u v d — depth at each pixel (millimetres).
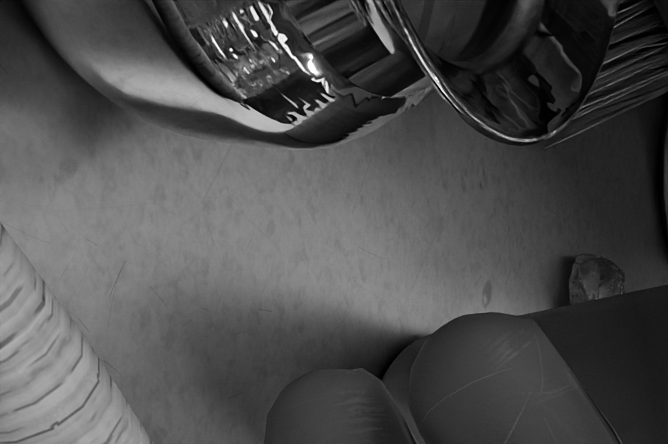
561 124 189
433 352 105
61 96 210
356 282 289
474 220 337
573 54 199
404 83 185
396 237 303
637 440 236
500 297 352
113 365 223
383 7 163
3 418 169
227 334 250
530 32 197
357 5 166
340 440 114
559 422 99
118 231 222
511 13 200
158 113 194
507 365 101
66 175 211
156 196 230
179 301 237
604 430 100
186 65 175
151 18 170
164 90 184
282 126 186
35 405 168
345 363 286
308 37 171
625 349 250
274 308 263
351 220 286
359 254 290
